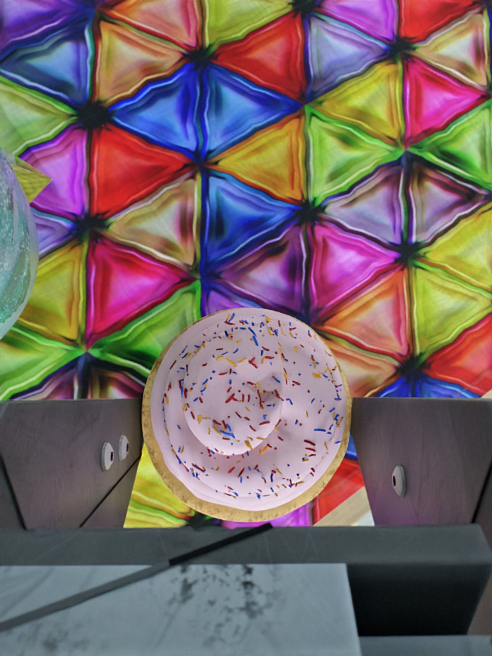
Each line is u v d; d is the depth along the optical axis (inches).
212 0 7.95
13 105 7.27
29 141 7.25
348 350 7.56
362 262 7.76
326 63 8.10
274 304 7.49
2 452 2.58
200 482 5.47
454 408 3.10
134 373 7.06
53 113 7.33
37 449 3.01
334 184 7.86
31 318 6.97
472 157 8.27
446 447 3.23
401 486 4.08
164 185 7.47
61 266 7.10
